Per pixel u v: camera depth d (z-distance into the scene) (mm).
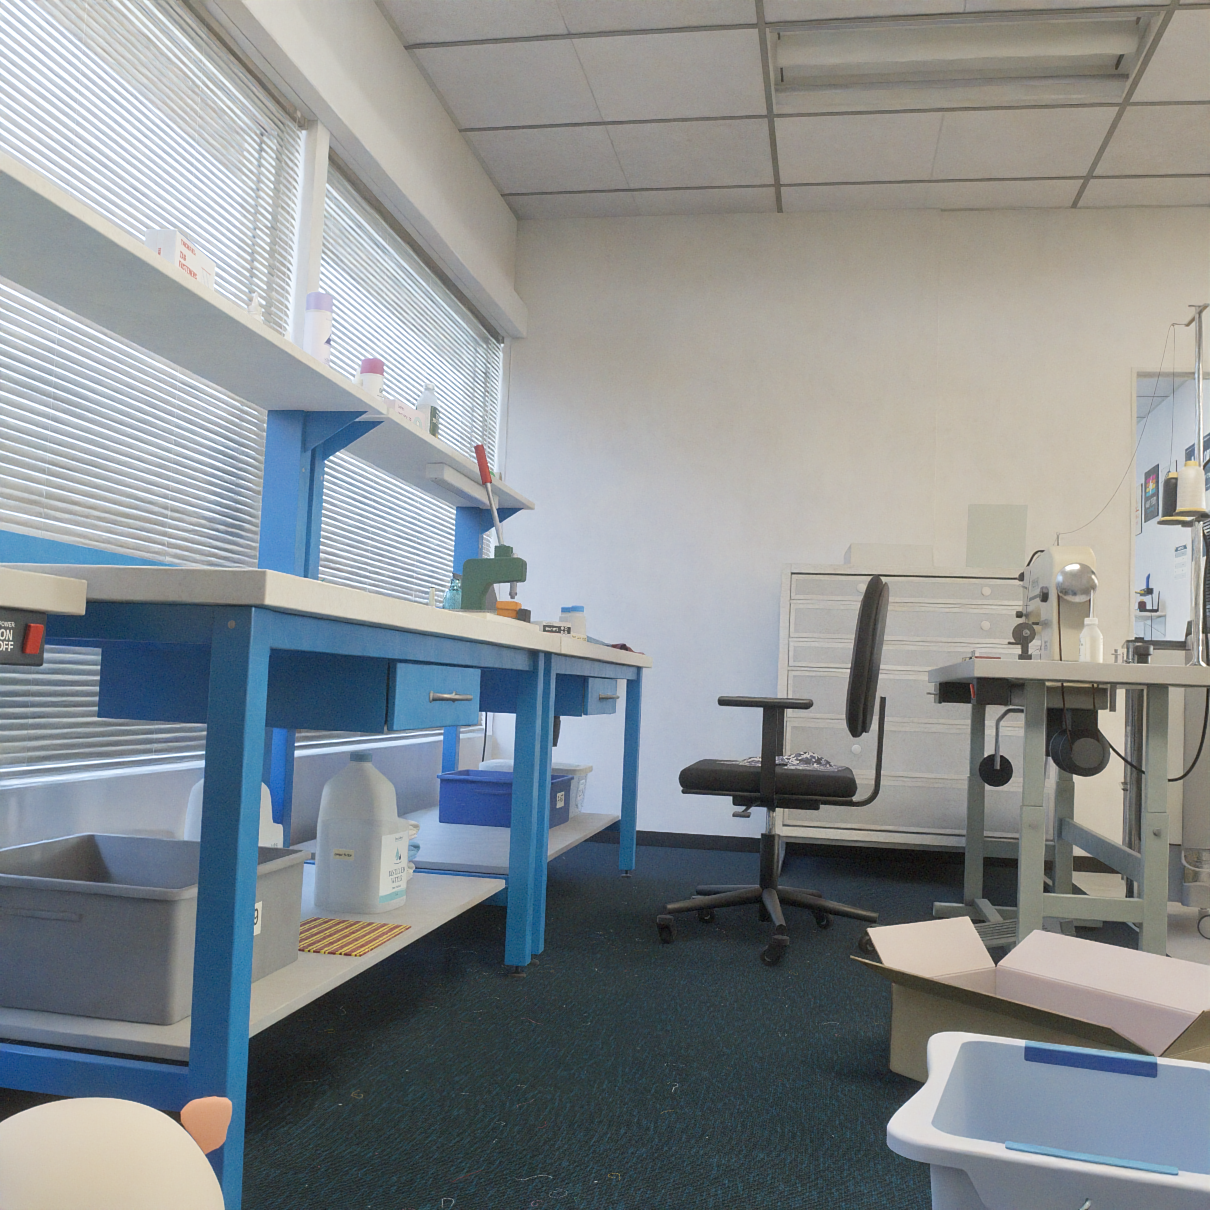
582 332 5327
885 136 4441
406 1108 1852
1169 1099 1089
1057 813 3589
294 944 1846
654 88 4163
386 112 3816
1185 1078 1087
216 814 1365
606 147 4644
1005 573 4316
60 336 2300
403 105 3963
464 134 4575
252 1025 1518
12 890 1528
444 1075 2018
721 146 4591
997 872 4715
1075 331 4964
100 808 2411
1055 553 2788
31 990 1516
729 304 5213
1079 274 4977
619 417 5269
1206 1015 1697
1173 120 4194
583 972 2799
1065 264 4990
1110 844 2968
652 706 5154
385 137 3628
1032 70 4090
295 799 3318
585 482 5277
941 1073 1049
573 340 5332
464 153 4627
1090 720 2751
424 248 4300
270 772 2907
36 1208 949
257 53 2966
